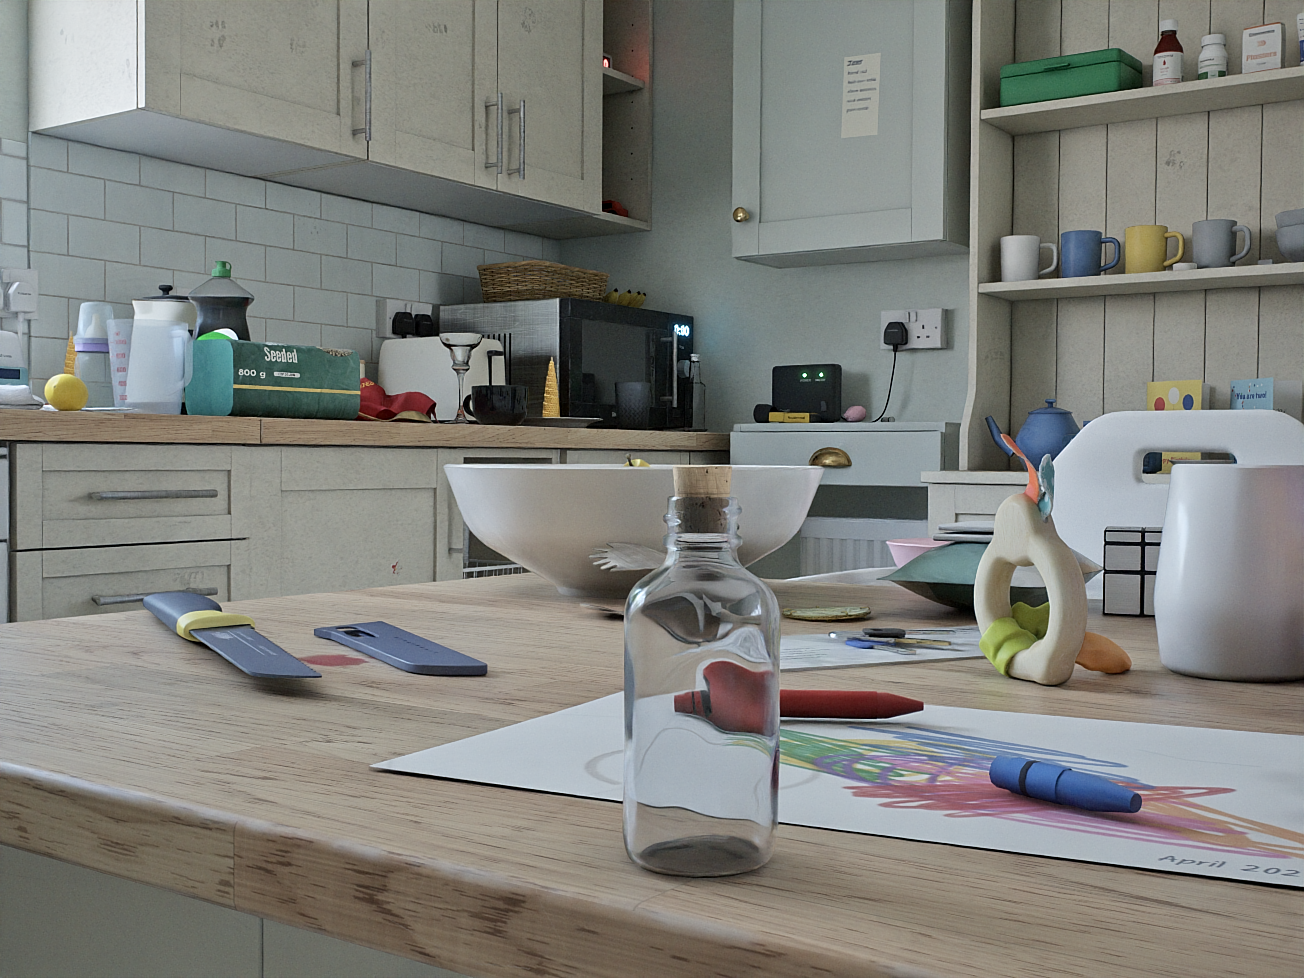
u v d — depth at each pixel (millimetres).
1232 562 666
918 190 2961
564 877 352
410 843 382
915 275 3200
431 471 2563
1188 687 654
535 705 595
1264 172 2751
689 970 320
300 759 487
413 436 2468
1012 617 693
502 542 1028
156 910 502
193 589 2078
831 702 558
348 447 2401
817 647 772
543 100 3204
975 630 853
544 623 888
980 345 2909
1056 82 2800
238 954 477
